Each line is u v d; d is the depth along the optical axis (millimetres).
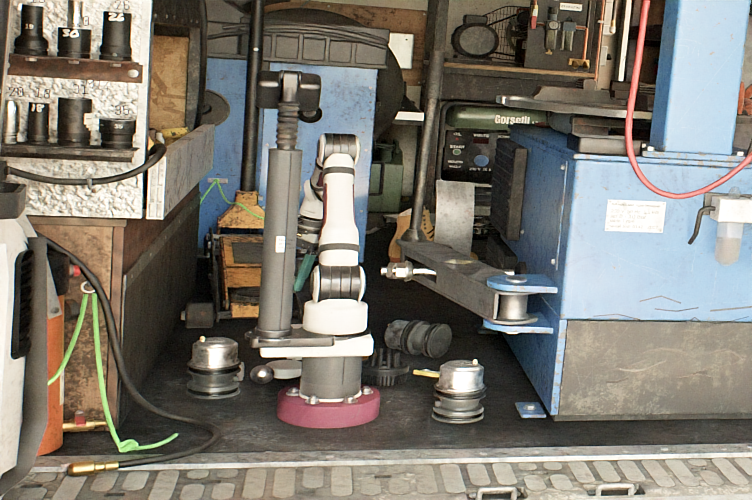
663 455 1972
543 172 2302
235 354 2120
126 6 1782
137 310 2005
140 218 1843
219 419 1985
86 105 1749
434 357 2473
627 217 2068
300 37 3245
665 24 2100
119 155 1760
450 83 4621
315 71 3298
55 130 1786
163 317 2360
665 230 2093
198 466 1766
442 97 4623
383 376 2250
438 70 2614
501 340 2692
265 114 3283
